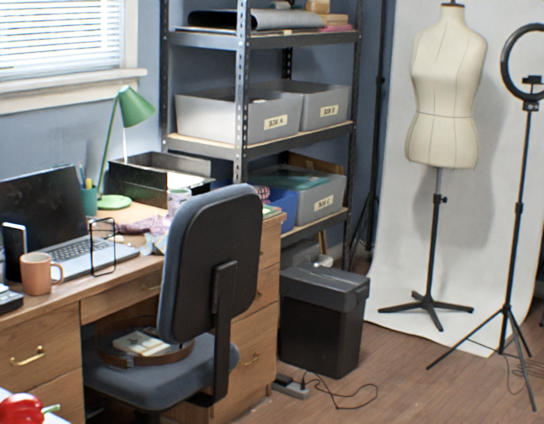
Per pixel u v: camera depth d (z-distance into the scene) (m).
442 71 3.574
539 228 3.979
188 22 3.283
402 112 4.299
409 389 3.274
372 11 4.534
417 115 3.771
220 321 2.294
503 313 3.279
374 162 4.512
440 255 4.297
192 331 2.238
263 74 3.866
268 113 3.219
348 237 3.961
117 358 2.350
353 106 3.811
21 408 1.439
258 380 3.053
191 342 2.479
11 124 2.693
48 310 2.085
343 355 3.309
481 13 3.957
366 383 3.315
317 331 3.326
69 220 2.517
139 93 3.188
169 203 2.807
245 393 2.992
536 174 3.947
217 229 2.200
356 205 4.855
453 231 4.240
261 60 3.832
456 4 3.589
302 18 3.327
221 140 3.212
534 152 3.934
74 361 2.217
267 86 3.838
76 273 2.252
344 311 3.221
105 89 3.011
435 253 4.312
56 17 2.778
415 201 4.340
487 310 4.086
